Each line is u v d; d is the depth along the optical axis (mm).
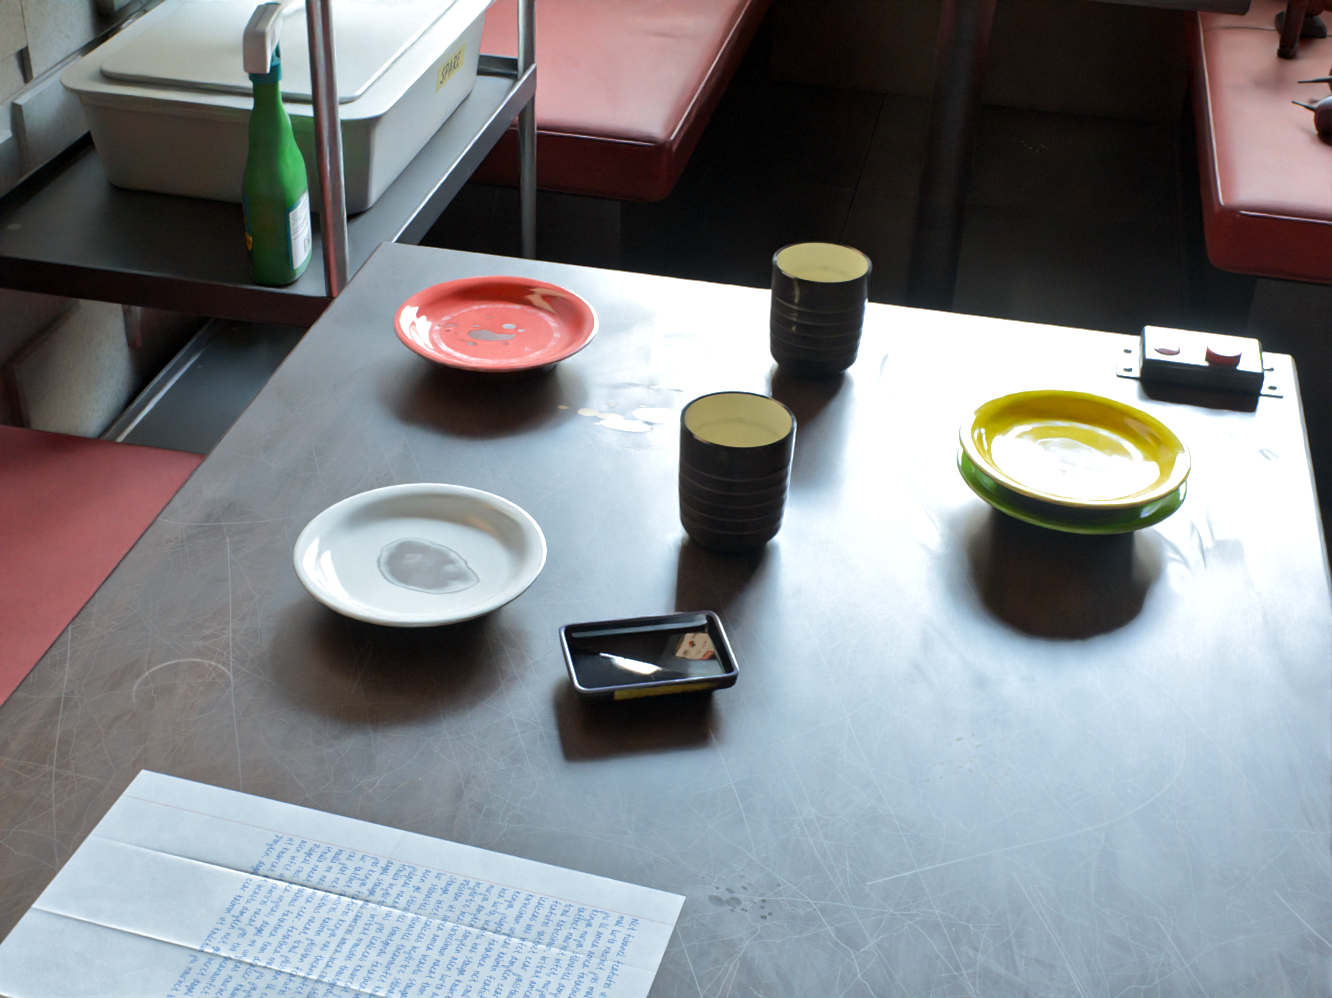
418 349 1305
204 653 1051
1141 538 1191
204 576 1114
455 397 1310
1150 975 873
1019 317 3078
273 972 851
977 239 3336
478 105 2333
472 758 984
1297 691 1062
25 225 1980
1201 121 2759
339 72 2024
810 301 1304
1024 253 3293
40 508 1667
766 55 3856
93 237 1962
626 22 2879
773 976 863
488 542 1123
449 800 956
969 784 982
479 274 1478
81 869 902
